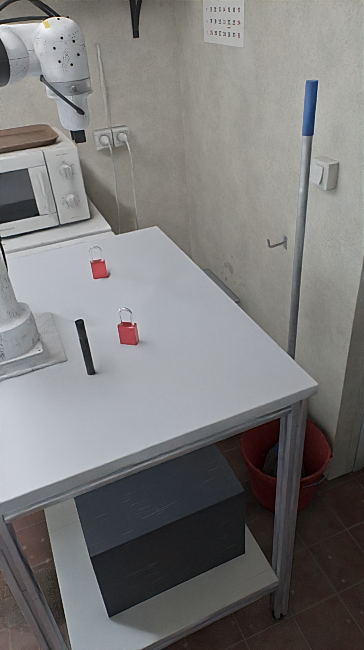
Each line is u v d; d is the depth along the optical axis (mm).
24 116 1876
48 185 1590
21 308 1006
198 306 1123
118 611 1199
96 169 2081
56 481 741
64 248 1443
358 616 1374
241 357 956
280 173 1492
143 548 1107
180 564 1205
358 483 1728
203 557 1231
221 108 1743
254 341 996
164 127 2100
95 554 1051
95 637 1165
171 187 2253
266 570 1265
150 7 1852
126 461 779
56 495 778
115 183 1983
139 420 834
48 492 745
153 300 1160
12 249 1568
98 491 1184
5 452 796
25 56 754
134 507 1139
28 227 1632
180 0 1823
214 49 1677
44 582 1513
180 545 1162
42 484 738
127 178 2152
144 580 1176
